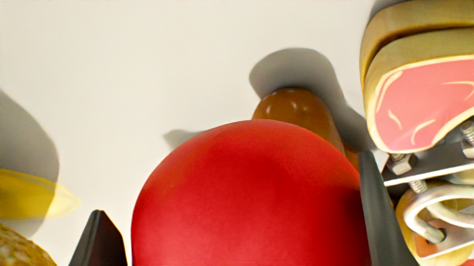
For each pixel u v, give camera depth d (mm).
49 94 280
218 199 159
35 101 285
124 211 396
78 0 228
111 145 322
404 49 226
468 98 247
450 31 226
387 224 149
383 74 230
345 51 258
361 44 253
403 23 230
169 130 310
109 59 259
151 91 280
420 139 273
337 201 164
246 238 155
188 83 275
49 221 407
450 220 313
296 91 270
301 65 266
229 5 233
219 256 156
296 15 238
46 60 259
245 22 241
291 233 156
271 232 155
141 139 317
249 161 164
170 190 166
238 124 177
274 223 156
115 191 370
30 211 390
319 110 267
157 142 320
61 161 335
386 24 233
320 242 157
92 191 369
